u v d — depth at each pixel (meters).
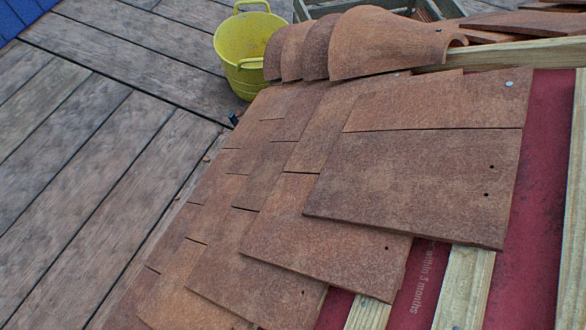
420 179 0.432
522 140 0.434
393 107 0.546
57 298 1.061
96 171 1.277
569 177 0.344
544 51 0.469
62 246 1.140
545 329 0.300
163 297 0.608
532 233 0.357
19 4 1.570
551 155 0.397
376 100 0.582
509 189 0.366
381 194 0.449
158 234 1.167
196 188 0.812
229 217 0.637
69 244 1.144
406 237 0.410
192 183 1.262
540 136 0.421
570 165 0.351
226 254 0.574
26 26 1.643
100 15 1.701
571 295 0.283
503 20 0.652
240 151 0.787
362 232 0.444
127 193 1.238
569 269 0.296
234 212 0.639
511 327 0.317
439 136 0.461
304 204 0.532
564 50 0.449
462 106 0.472
